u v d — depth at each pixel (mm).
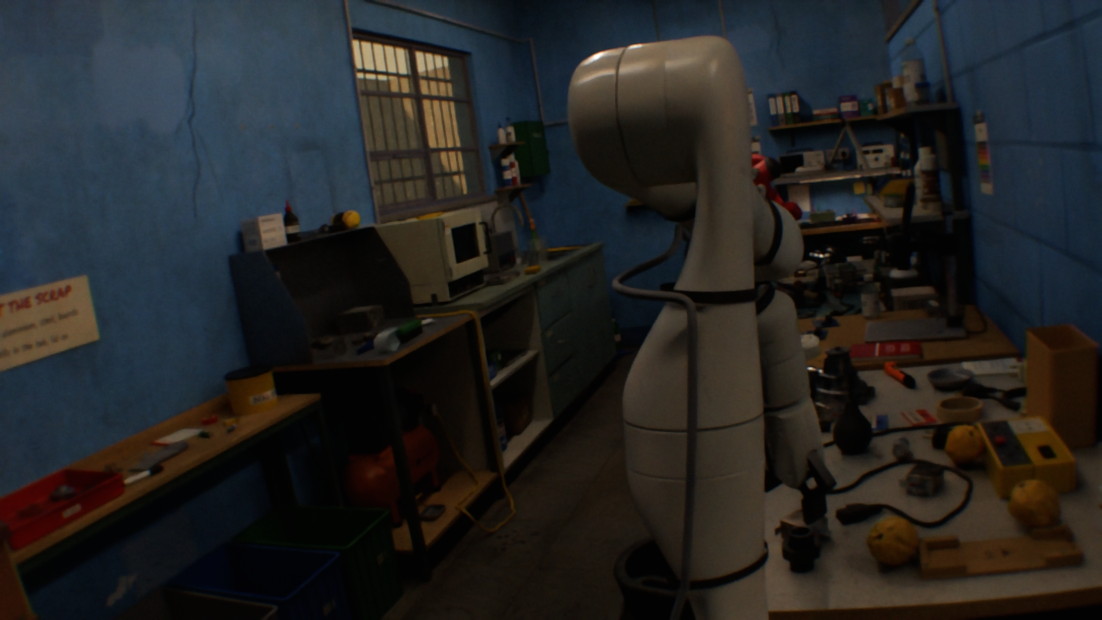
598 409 4683
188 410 2560
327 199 3480
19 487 1883
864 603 861
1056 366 1112
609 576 2711
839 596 888
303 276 3254
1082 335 1163
